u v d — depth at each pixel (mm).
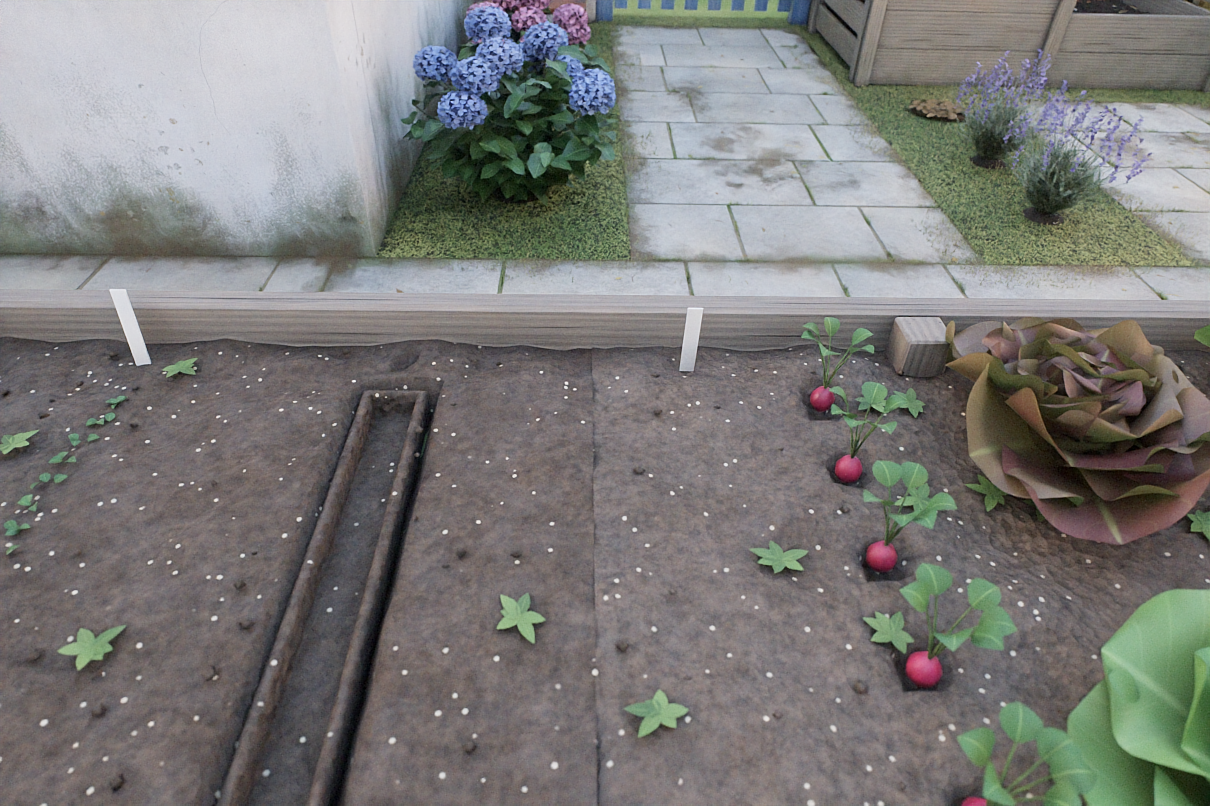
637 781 575
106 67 1755
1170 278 2093
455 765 577
